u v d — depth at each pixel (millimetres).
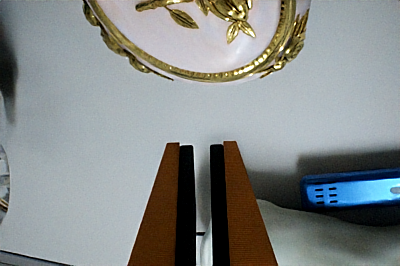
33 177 407
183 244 88
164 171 101
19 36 383
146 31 305
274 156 380
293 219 358
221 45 301
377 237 348
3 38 384
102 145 394
